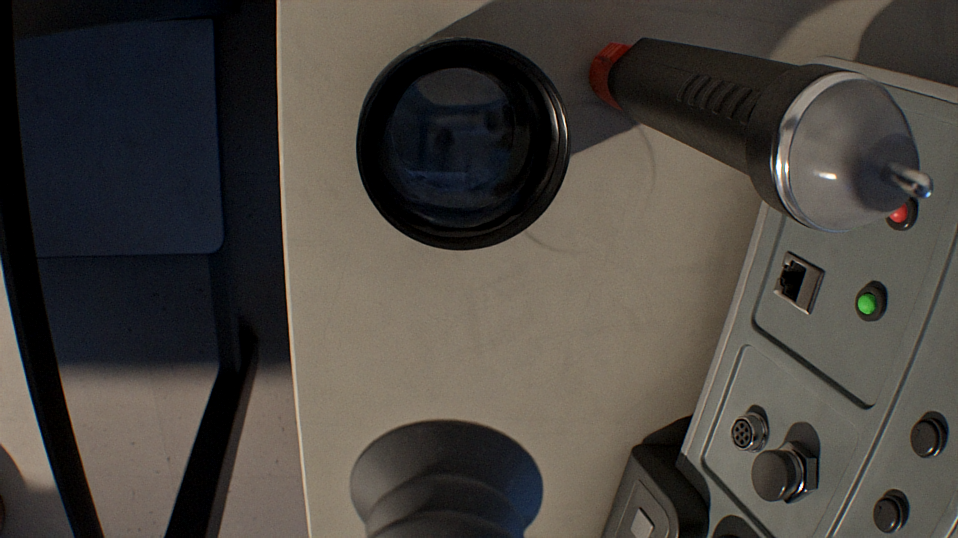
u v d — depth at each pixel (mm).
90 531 302
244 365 1101
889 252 201
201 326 1207
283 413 1292
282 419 1296
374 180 216
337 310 266
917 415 186
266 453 1318
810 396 229
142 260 1149
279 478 1343
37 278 267
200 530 736
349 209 253
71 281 1140
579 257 273
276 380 1266
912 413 188
